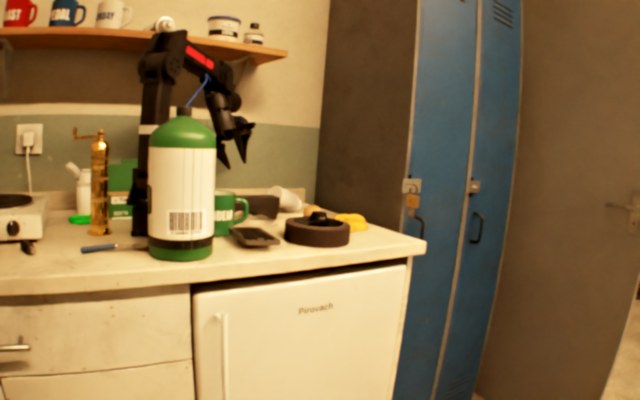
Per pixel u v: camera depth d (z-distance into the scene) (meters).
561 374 1.428
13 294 0.509
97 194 0.790
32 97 0.927
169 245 0.684
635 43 1.121
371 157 1.255
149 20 1.081
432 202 1.225
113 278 0.607
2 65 0.848
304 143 1.463
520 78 1.410
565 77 1.411
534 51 1.521
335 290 0.898
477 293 1.465
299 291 0.844
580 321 1.377
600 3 1.215
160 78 0.794
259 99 1.337
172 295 0.691
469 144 1.286
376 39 1.214
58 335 0.578
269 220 1.124
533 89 1.546
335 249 0.876
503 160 1.416
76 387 0.603
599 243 1.322
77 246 0.710
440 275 1.312
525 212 1.612
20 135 0.920
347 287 0.916
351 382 0.982
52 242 0.711
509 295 1.678
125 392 0.660
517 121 1.438
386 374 1.052
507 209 1.485
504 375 1.676
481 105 1.291
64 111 0.994
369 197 1.268
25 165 0.951
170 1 1.103
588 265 1.361
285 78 1.375
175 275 0.669
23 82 0.900
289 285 0.829
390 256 0.947
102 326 0.624
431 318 1.329
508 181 1.457
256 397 0.828
